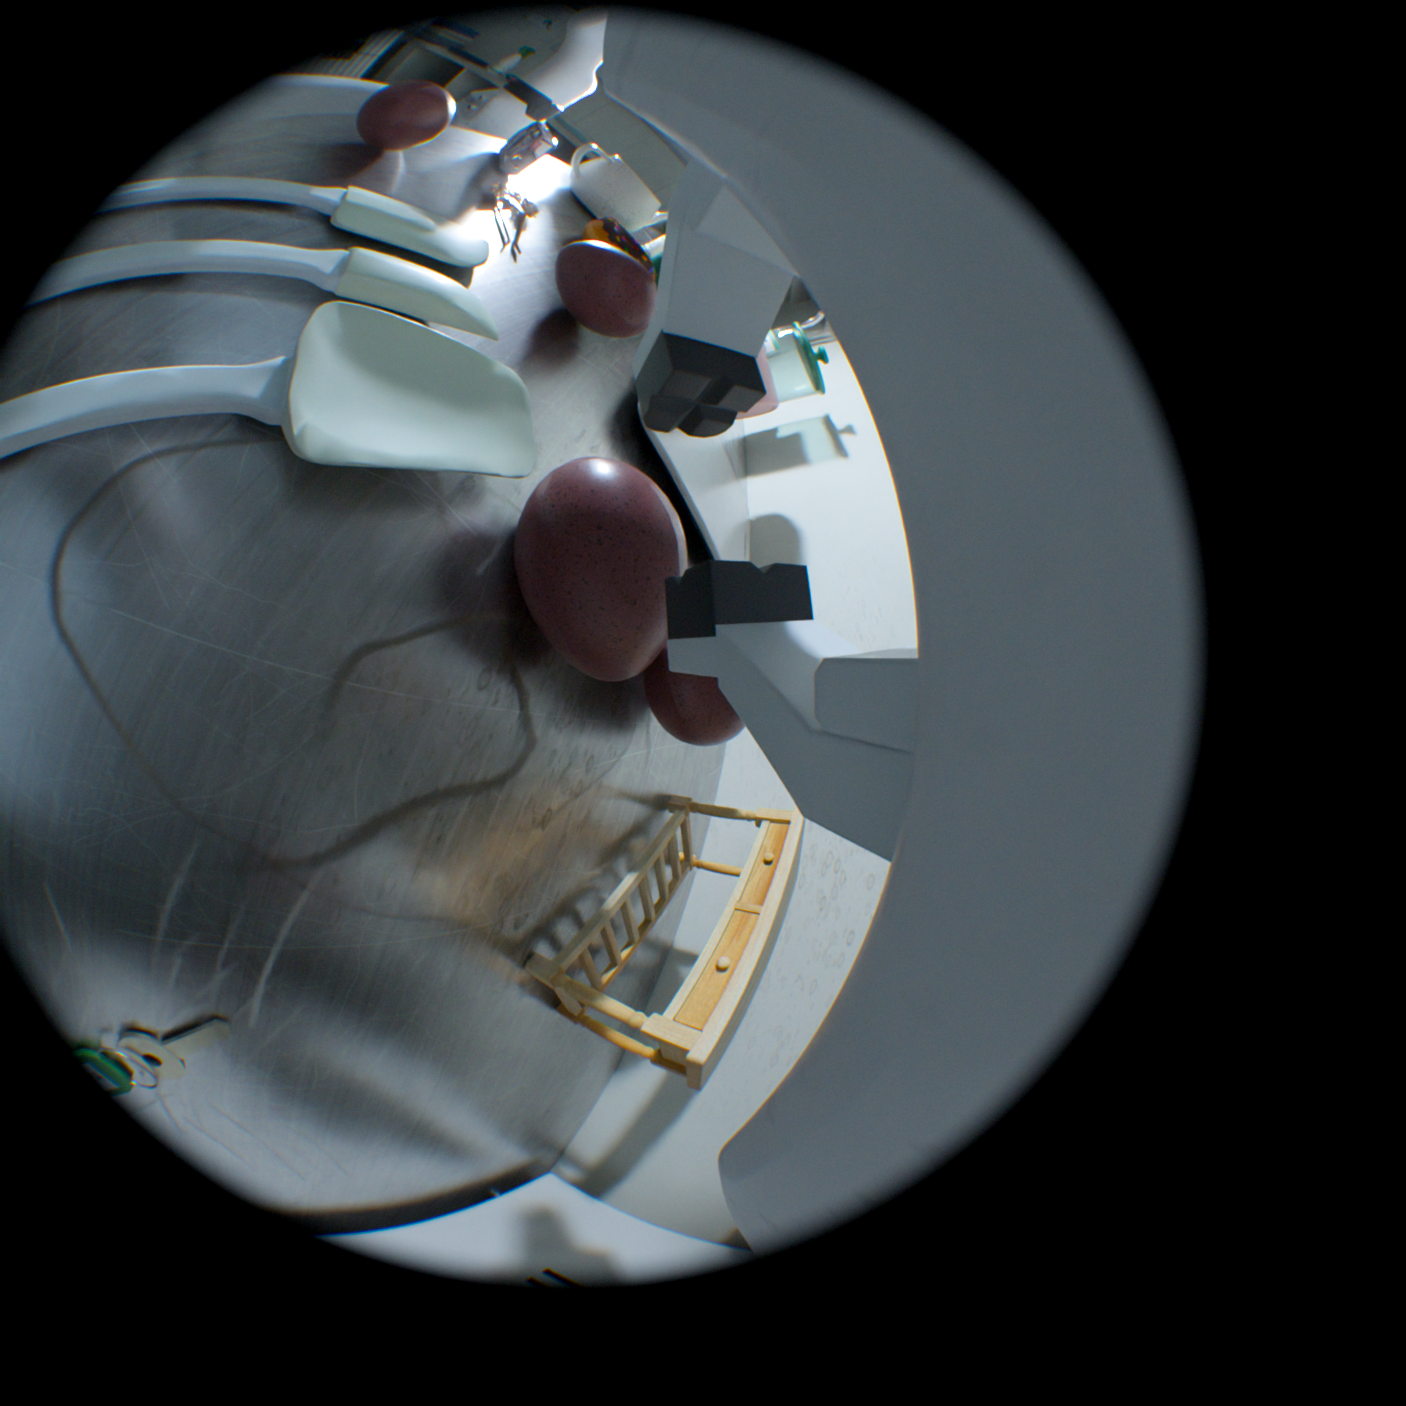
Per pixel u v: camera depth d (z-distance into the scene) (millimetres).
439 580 110
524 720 134
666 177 673
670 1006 86
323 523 82
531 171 160
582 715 159
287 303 60
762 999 159
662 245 360
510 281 138
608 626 104
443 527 112
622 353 225
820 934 168
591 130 477
